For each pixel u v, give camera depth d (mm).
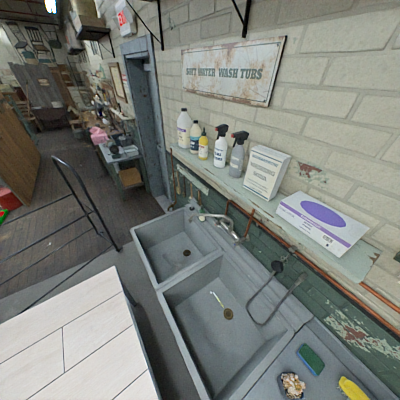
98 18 1936
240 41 651
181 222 1650
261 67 604
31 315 983
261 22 566
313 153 571
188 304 1201
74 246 2216
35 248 2182
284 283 924
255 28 590
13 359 834
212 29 740
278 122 635
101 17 2034
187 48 920
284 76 563
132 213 2737
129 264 2026
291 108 579
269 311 931
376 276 540
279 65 560
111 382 779
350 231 474
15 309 1633
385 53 376
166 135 1598
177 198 1989
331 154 528
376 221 492
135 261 2058
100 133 3172
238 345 1026
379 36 373
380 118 415
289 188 693
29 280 1856
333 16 423
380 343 604
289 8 489
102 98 4321
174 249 1564
